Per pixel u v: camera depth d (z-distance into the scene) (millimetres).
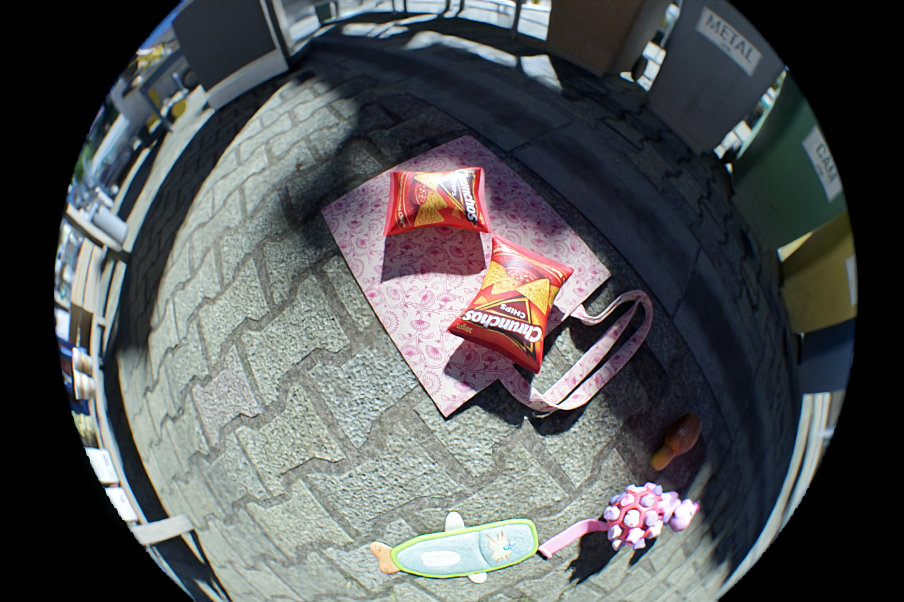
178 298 359
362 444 310
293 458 291
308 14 546
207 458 259
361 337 359
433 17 994
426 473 300
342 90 584
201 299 362
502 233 402
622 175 489
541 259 353
